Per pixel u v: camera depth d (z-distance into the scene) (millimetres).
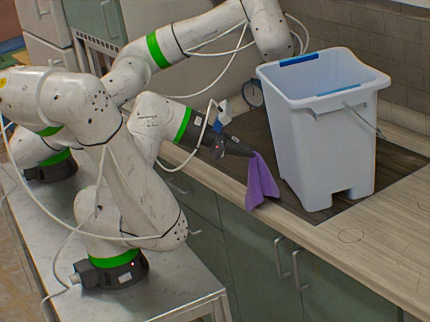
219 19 2124
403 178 1989
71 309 1742
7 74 1458
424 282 1569
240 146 1918
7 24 5359
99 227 1695
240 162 2234
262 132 2400
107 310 1718
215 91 2684
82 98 1350
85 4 2593
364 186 1913
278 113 1892
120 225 1669
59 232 2089
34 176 2402
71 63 2954
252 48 2715
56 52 2996
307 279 1951
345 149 1842
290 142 1859
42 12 2852
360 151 1857
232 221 2223
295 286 2029
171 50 2161
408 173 2004
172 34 2153
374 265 1660
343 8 2290
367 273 1638
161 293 1747
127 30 2408
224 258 2394
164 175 2568
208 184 2191
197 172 2228
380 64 2245
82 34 2765
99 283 1798
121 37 2416
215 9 2141
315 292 1940
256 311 2340
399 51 2145
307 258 1906
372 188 1928
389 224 1800
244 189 2084
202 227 2452
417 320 1690
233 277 2392
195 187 2368
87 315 1711
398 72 2186
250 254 2205
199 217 2440
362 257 1696
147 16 2433
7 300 3329
